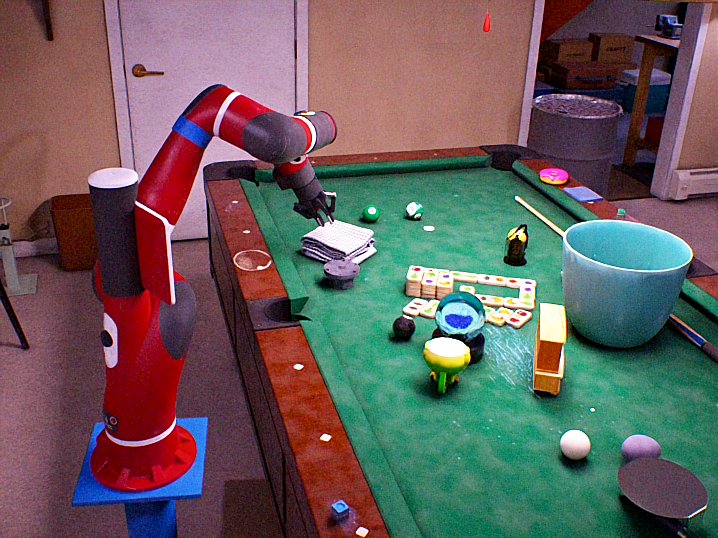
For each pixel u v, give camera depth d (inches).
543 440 61.72
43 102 144.24
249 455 103.98
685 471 54.50
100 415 110.51
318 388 64.08
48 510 93.74
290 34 152.34
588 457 60.06
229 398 115.21
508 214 104.32
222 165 112.64
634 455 58.17
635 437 58.87
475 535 52.41
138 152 153.37
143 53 145.86
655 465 54.96
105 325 56.11
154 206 62.41
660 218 185.43
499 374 69.88
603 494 56.43
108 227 52.37
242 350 86.30
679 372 71.23
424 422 63.25
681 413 65.60
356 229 90.81
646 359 73.02
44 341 127.35
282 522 68.17
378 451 57.30
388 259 90.48
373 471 55.29
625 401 66.86
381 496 53.06
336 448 57.37
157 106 150.71
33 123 145.28
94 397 114.25
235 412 112.24
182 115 63.12
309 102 159.14
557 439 61.90
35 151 147.50
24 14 137.20
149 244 52.49
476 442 61.20
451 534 52.42
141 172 155.22
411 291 82.29
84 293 142.34
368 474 54.98
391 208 104.75
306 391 63.64
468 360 66.08
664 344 75.57
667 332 77.67
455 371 65.74
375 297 82.06
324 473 54.90
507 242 96.04
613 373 70.69
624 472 54.18
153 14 143.50
